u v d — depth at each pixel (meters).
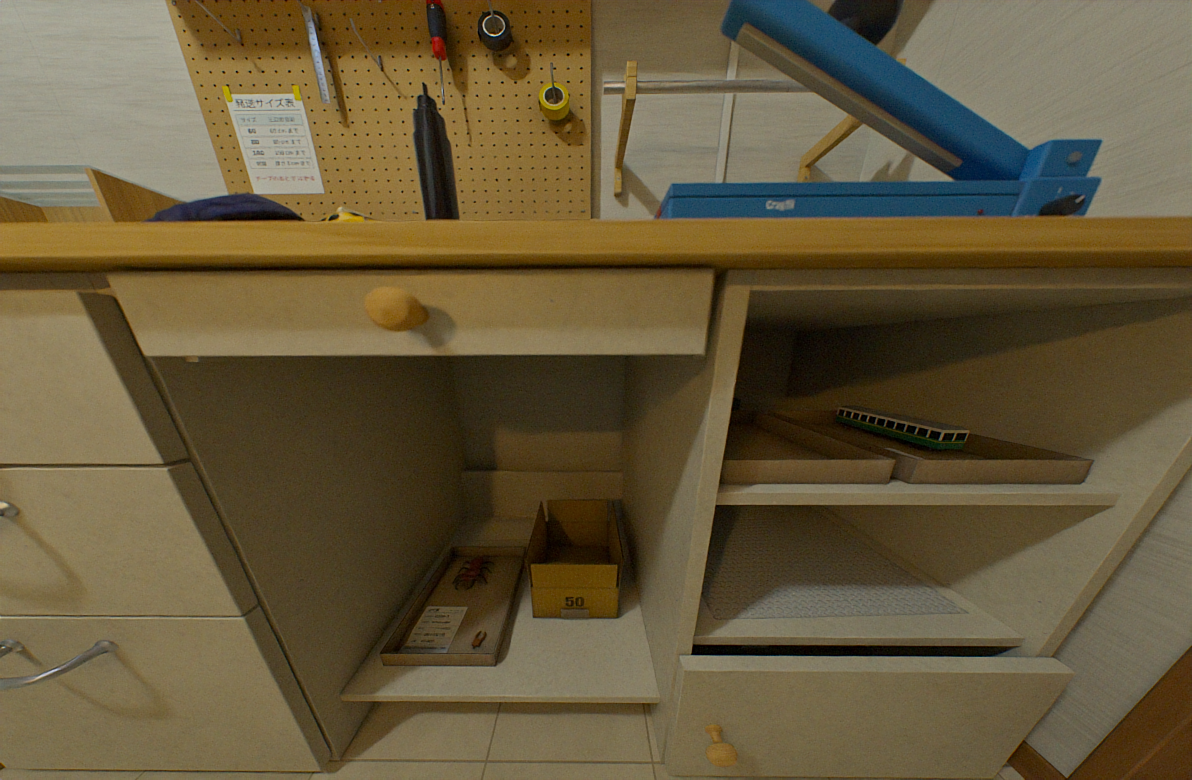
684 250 0.184
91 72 0.610
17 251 0.187
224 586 0.297
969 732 0.364
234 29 0.568
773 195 0.224
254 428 0.319
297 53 0.578
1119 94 0.338
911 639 0.357
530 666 0.465
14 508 0.267
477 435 0.863
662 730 0.412
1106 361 0.301
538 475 0.845
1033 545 0.350
